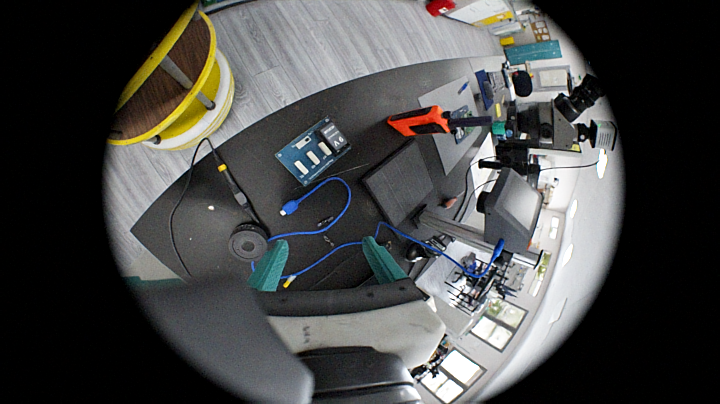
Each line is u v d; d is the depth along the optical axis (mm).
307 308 68
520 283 3709
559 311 1391
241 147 195
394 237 395
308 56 792
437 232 508
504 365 1816
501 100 730
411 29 1133
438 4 1037
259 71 678
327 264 308
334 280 326
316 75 855
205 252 182
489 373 1915
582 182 2797
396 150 343
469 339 3224
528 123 268
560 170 3953
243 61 611
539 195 159
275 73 729
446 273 2517
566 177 3820
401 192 356
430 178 404
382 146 322
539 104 232
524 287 3584
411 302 75
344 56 907
